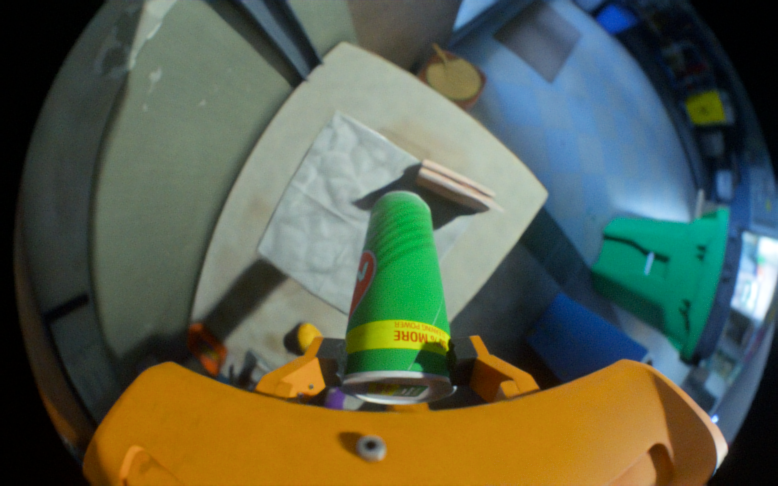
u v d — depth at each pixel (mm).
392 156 406
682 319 408
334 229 436
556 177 1154
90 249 99
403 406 448
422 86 375
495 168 408
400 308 113
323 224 434
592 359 782
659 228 694
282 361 509
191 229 363
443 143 400
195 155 265
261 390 57
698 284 331
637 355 541
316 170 412
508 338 1381
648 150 1037
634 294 816
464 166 409
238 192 419
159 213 245
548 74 987
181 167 248
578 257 1259
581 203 1182
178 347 482
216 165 335
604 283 1132
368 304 120
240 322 487
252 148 410
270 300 471
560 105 1043
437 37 696
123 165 124
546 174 1153
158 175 204
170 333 414
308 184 417
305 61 332
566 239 1235
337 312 474
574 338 978
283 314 478
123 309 203
